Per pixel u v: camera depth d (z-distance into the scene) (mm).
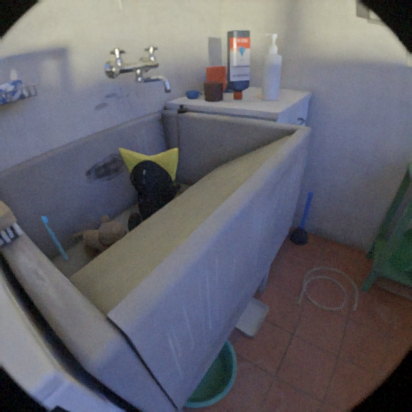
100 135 711
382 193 1048
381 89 843
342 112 987
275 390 747
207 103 861
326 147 1112
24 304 258
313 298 1047
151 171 696
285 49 990
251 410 699
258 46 1052
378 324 894
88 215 760
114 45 689
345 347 840
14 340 155
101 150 729
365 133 970
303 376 774
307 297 1050
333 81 944
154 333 231
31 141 584
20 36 464
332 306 1001
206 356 432
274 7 915
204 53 1060
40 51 523
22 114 543
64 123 646
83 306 215
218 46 1130
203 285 301
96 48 645
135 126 812
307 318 968
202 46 1033
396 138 898
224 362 830
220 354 858
